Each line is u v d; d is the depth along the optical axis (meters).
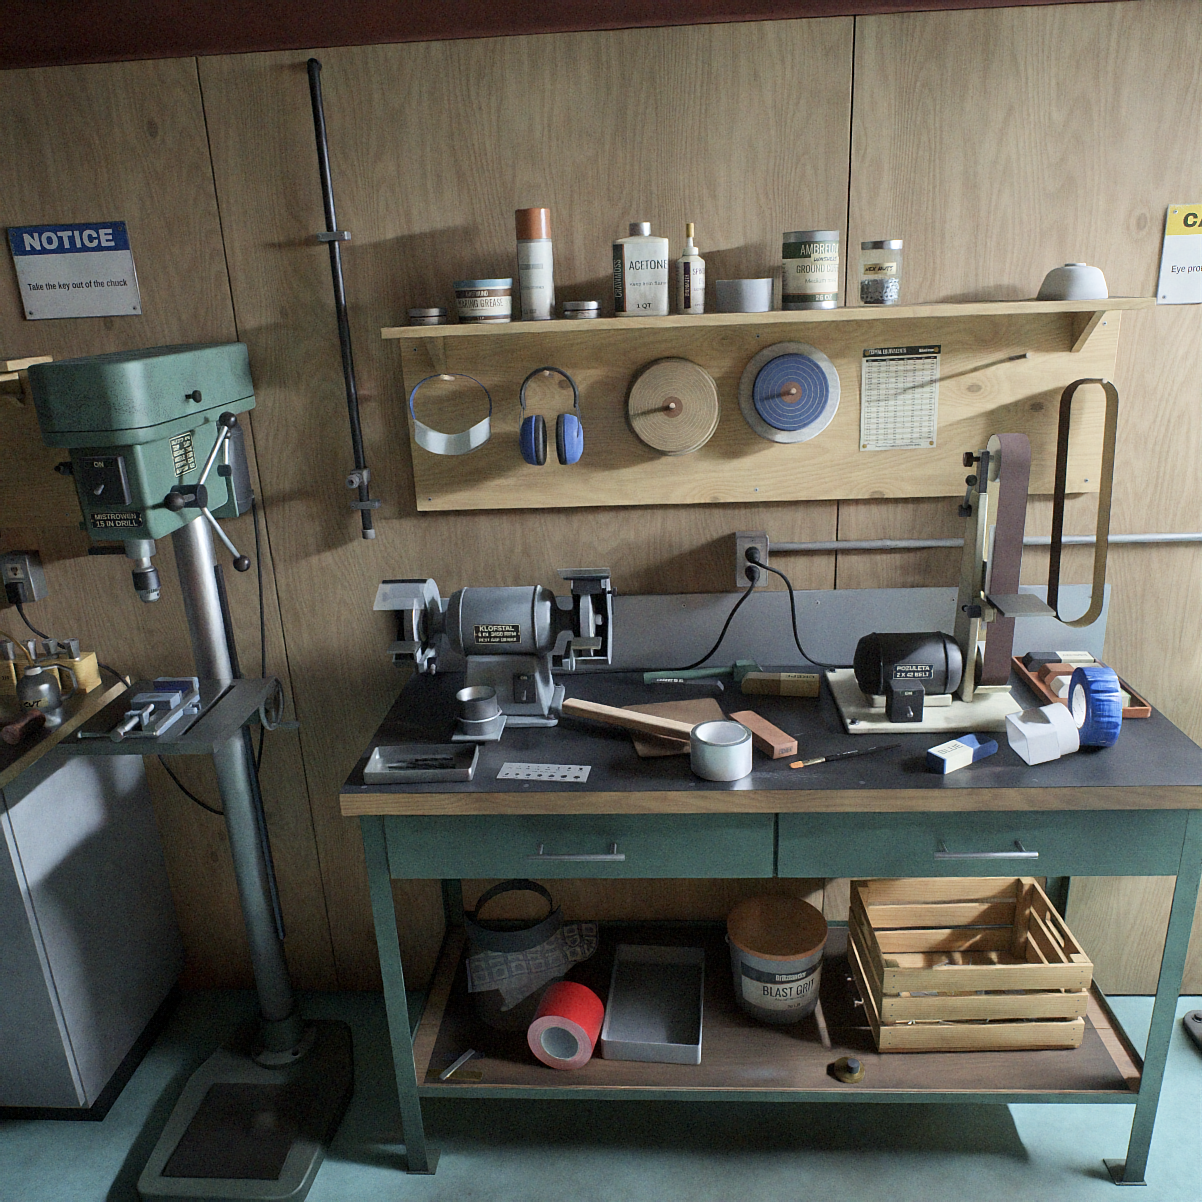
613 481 2.013
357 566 2.128
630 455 1.994
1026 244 1.842
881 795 1.619
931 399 1.922
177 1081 2.249
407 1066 1.902
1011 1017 1.906
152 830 2.349
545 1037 1.955
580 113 1.814
